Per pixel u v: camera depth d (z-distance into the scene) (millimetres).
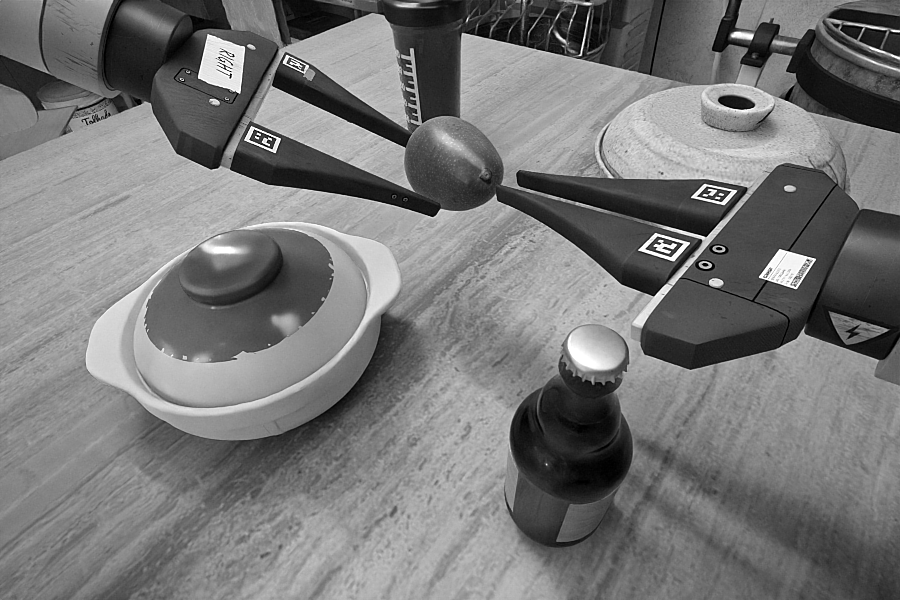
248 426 347
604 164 546
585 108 786
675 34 1485
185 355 345
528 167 670
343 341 378
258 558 336
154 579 329
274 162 278
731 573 317
